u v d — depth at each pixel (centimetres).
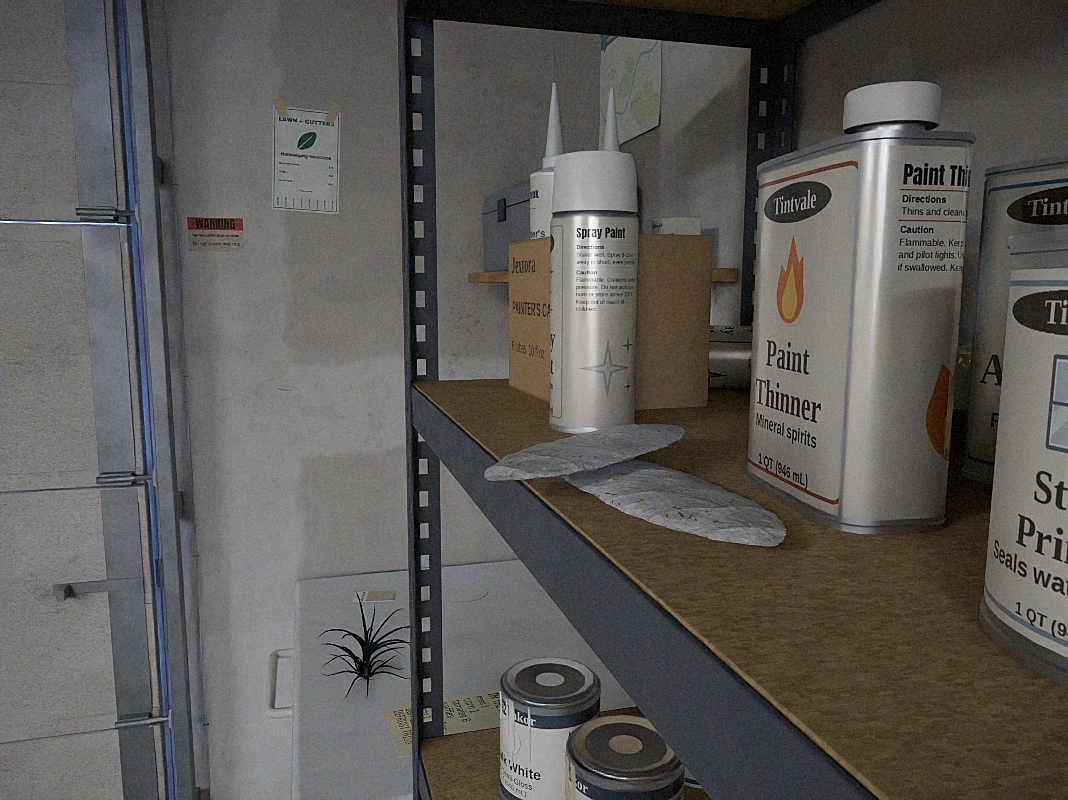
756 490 42.7
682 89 124.8
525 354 79.9
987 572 25.8
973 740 19.3
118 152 159.9
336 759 113.0
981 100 70.7
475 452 55.5
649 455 51.4
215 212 171.0
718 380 82.4
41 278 159.2
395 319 184.4
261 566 183.7
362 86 175.7
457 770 90.4
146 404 172.4
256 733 188.6
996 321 43.4
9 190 155.7
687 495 37.3
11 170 155.4
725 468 47.8
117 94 158.6
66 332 161.7
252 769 189.4
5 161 154.9
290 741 191.0
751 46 96.2
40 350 160.9
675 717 26.2
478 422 63.5
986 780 17.7
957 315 34.8
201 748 185.5
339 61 173.7
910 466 35.1
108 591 170.2
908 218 33.5
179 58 165.3
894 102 33.9
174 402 173.9
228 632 183.6
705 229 119.4
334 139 175.5
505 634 153.5
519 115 185.9
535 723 80.5
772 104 98.3
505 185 187.2
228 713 186.1
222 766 187.4
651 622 27.7
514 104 185.2
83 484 166.1
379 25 174.9
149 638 174.1
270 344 177.7
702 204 120.0
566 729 80.6
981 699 21.2
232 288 174.0
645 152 138.8
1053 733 19.6
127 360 165.2
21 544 164.7
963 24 72.3
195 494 177.6
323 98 173.8
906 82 33.7
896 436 34.8
